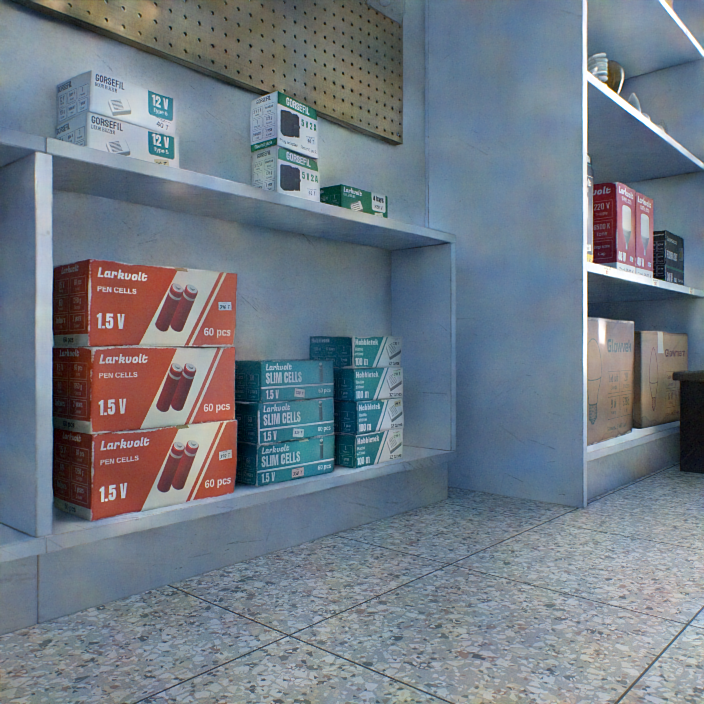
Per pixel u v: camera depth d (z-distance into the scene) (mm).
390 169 1373
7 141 665
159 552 817
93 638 674
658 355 1689
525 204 1299
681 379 1568
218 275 881
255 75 1073
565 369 1244
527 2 1296
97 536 736
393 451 1170
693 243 1899
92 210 889
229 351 900
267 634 683
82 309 764
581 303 1224
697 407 1572
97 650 647
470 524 1113
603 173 1908
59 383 799
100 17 874
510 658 630
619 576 857
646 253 1633
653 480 1487
